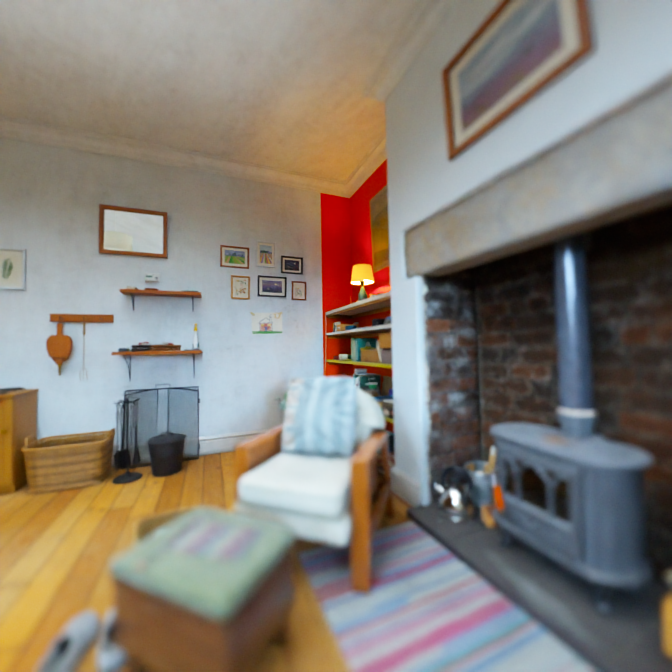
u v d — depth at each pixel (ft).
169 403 8.501
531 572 3.799
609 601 3.300
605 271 4.161
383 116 7.586
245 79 6.435
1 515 5.522
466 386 6.057
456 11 4.691
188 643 2.360
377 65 6.168
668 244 3.549
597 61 2.955
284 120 7.661
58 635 3.139
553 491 3.529
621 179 2.872
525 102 3.655
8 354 7.271
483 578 3.866
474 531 4.705
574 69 3.153
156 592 2.466
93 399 7.897
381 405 7.123
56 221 7.751
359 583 3.692
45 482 6.459
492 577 3.744
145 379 8.375
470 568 4.066
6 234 7.348
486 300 6.008
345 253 10.903
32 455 6.392
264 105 7.161
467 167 4.540
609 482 3.131
